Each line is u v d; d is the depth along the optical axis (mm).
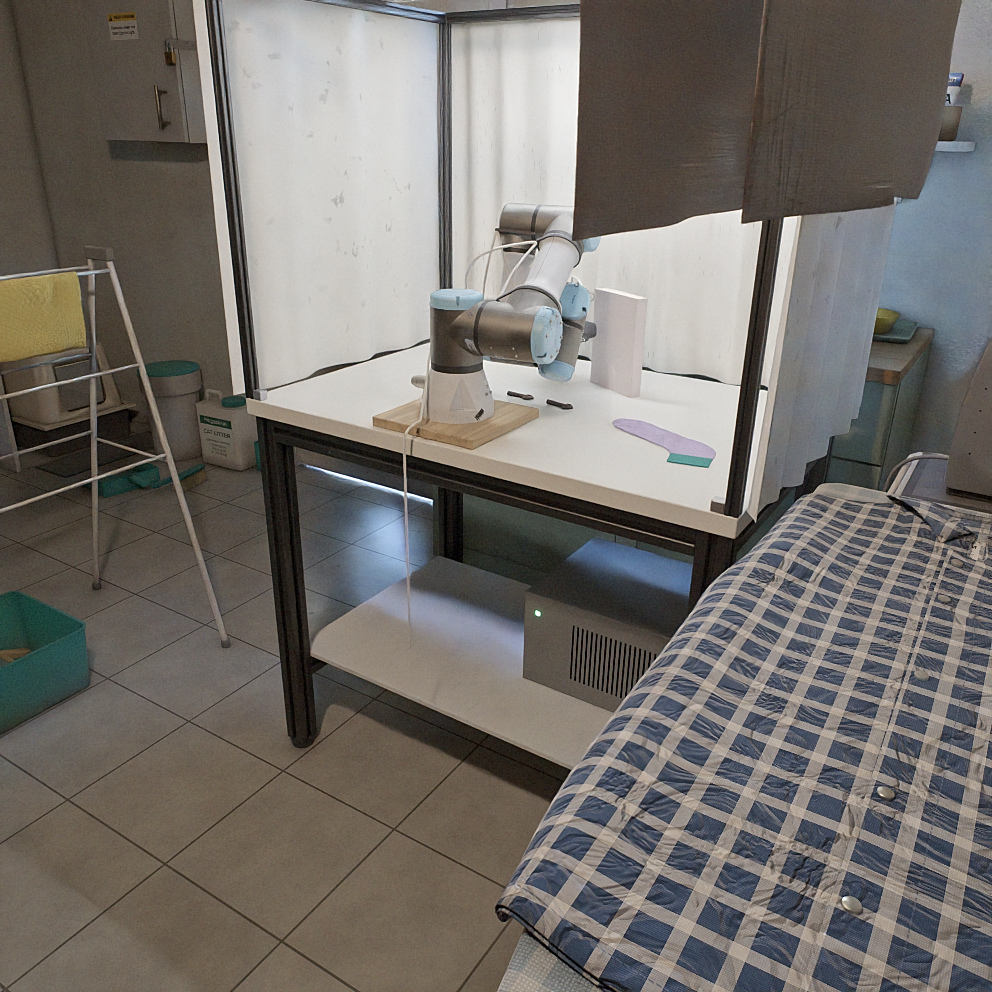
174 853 1634
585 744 1585
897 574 838
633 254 1777
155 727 1974
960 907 477
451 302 1371
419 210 1941
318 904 1532
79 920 1494
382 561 2747
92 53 3018
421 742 1940
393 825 1708
